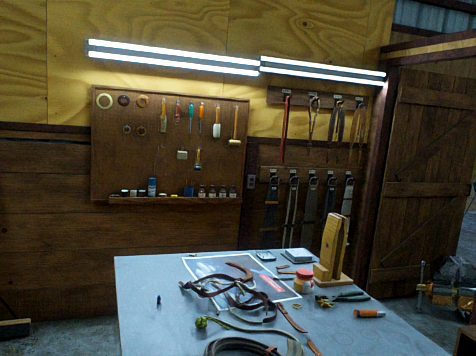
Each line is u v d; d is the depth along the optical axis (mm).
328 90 3144
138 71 2640
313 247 3417
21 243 2623
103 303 2897
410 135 3282
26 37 2387
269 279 1615
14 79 2412
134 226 2854
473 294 3170
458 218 3708
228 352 1107
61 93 2514
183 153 2784
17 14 2347
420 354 1175
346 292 1515
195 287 1339
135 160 2725
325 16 3003
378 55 3230
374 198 3323
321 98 3116
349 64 3158
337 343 1196
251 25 2829
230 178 2989
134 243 2881
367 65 3216
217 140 2891
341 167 3338
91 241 2774
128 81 2633
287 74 2916
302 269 1544
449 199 3611
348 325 1307
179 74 2733
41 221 2635
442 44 2639
